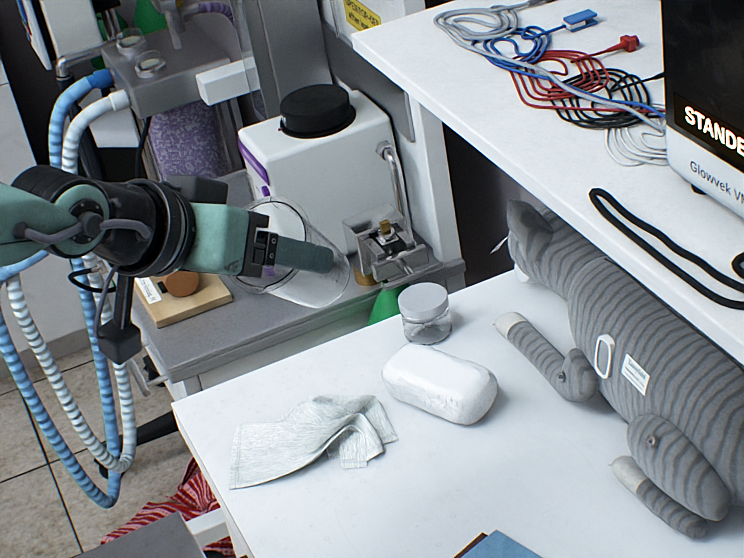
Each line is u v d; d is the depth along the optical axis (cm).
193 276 183.2
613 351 126.8
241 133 182.3
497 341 149.3
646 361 122.5
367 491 132.5
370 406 142.5
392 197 185.6
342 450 136.8
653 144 108.6
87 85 213.2
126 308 95.0
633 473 125.4
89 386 308.8
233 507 133.6
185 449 284.6
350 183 181.7
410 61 128.8
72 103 214.0
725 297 90.3
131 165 291.0
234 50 303.6
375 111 181.0
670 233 97.6
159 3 205.3
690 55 93.1
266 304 182.2
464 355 148.2
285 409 145.2
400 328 154.2
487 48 127.8
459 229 208.6
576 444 133.4
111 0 229.7
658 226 98.6
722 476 116.3
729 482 116.2
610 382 128.9
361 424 137.9
